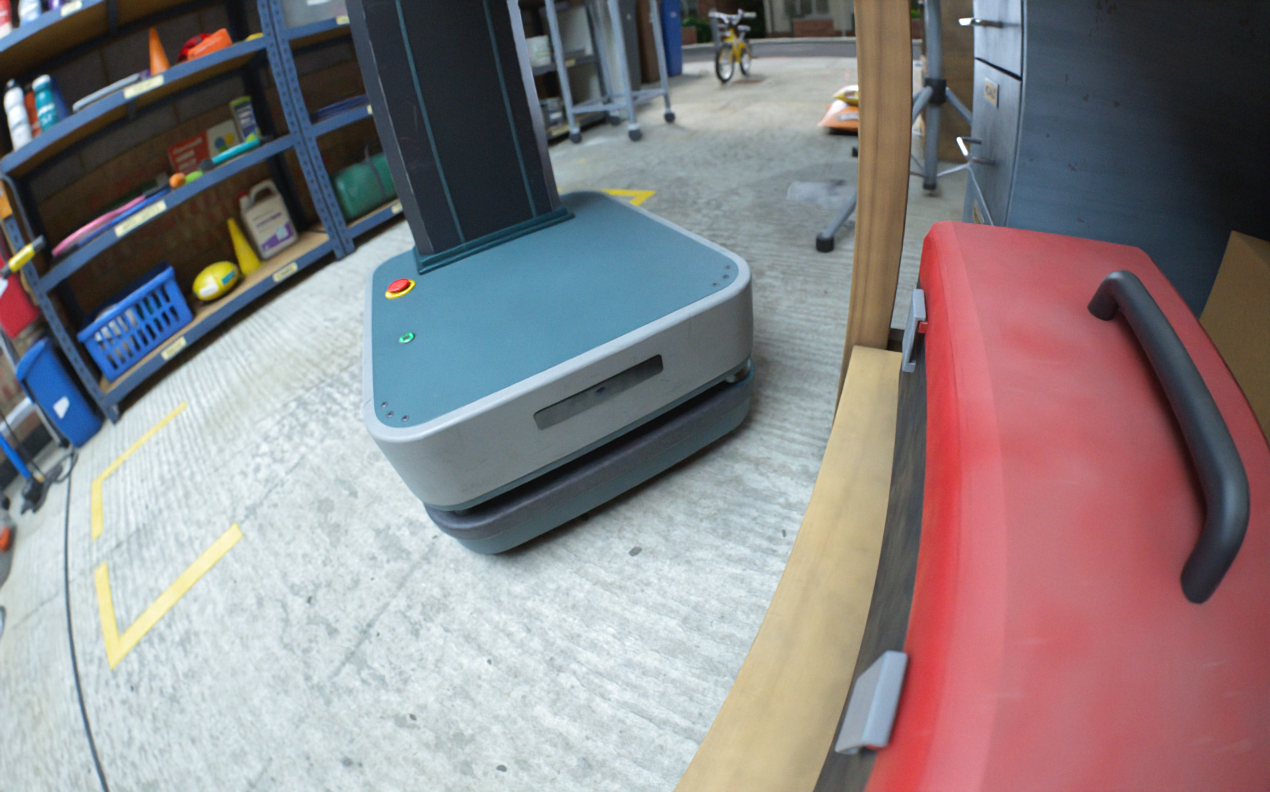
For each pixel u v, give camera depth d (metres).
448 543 0.522
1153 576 0.067
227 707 0.261
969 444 0.146
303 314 1.195
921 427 0.218
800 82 3.704
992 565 0.101
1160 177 0.260
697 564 0.467
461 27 0.549
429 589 0.461
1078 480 0.110
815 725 0.168
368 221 1.625
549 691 0.350
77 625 0.243
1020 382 0.158
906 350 0.273
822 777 0.128
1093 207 0.322
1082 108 0.288
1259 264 0.116
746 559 0.462
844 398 0.384
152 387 0.945
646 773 0.268
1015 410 0.147
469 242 0.678
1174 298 0.165
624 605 0.434
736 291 0.486
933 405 0.197
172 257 1.214
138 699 0.202
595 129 2.805
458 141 0.614
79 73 0.690
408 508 0.575
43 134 0.488
